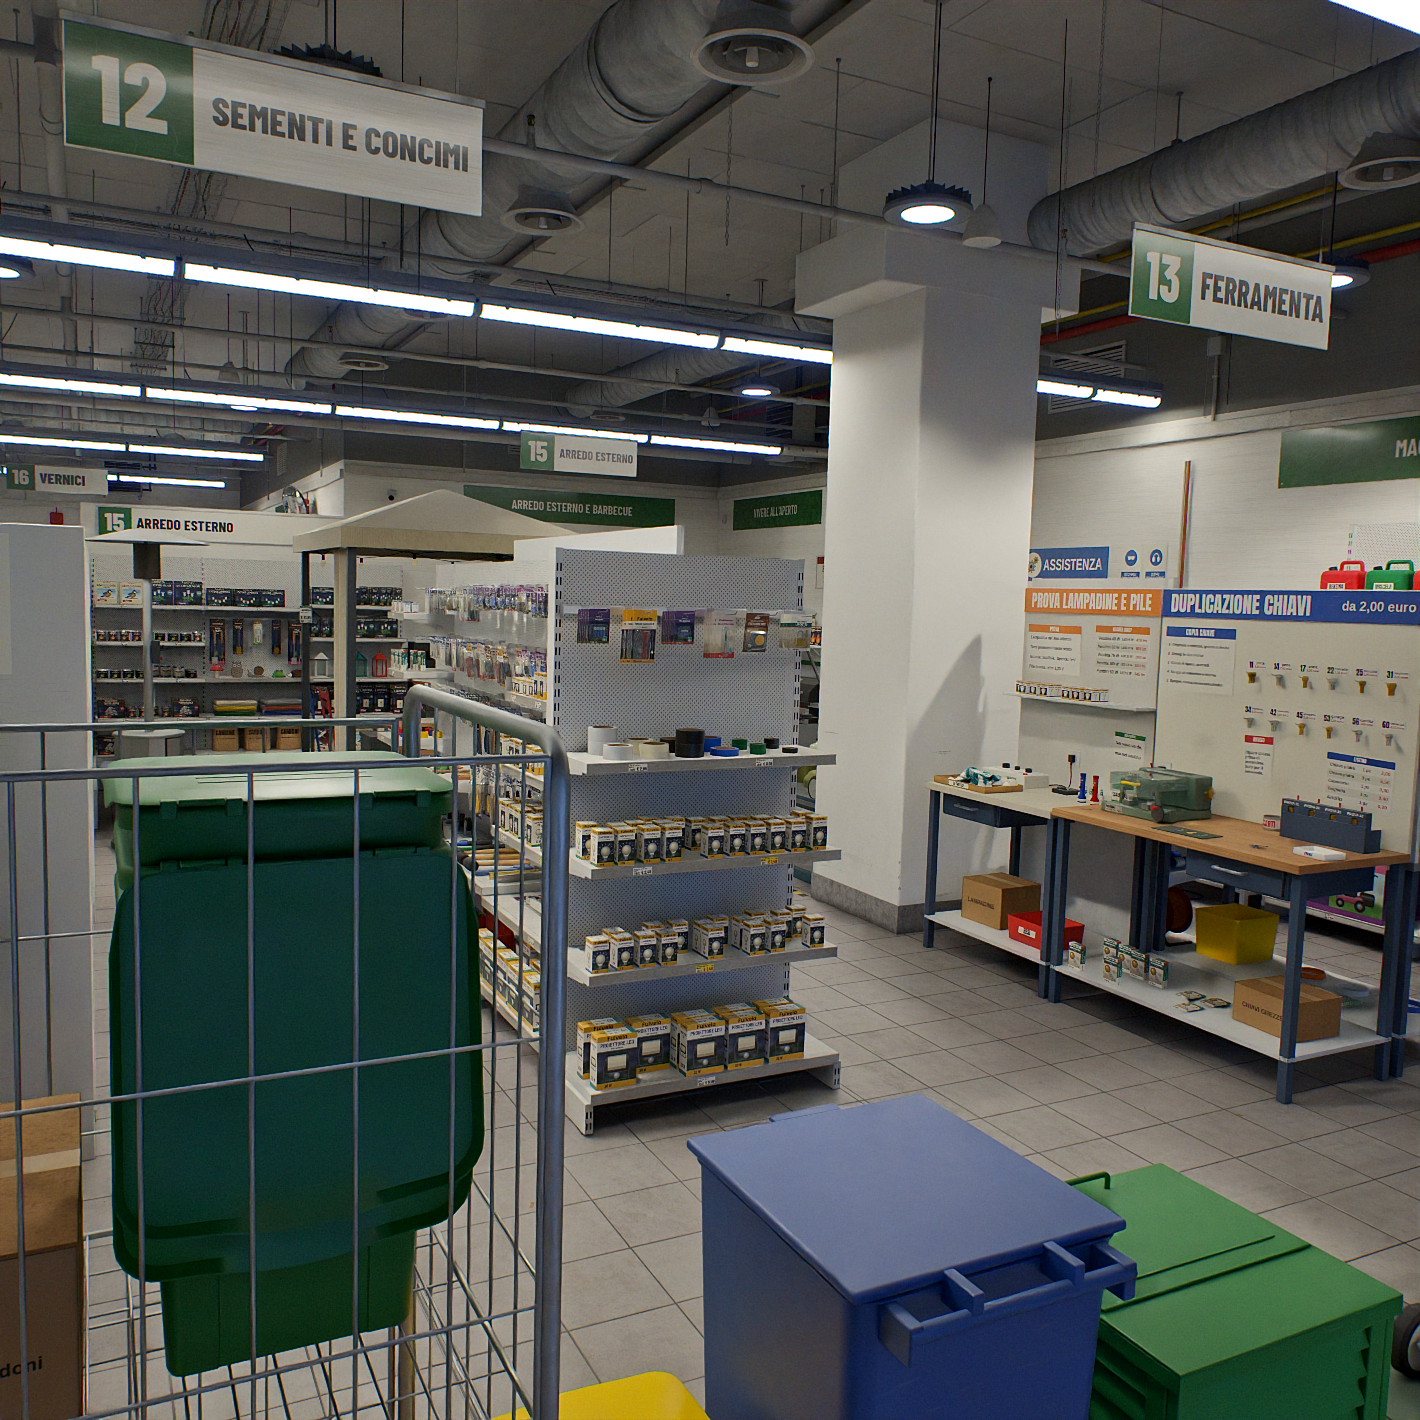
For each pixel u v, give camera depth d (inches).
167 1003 49.72
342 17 216.50
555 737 49.93
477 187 117.83
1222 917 229.03
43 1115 58.74
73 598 146.51
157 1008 49.46
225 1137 50.50
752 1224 74.56
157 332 493.89
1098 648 245.34
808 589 519.92
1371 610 192.84
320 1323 56.64
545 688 198.33
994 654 273.30
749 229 333.33
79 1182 52.78
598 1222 141.53
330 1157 52.27
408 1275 58.31
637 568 176.19
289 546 504.97
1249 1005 194.31
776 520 542.67
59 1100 60.49
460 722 284.94
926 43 219.89
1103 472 368.12
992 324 264.53
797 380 520.59
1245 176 218.73
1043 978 227.01
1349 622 196.23
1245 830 204.88
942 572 264.70
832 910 287.94
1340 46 216.45
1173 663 228.37
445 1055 54.61
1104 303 366.73
